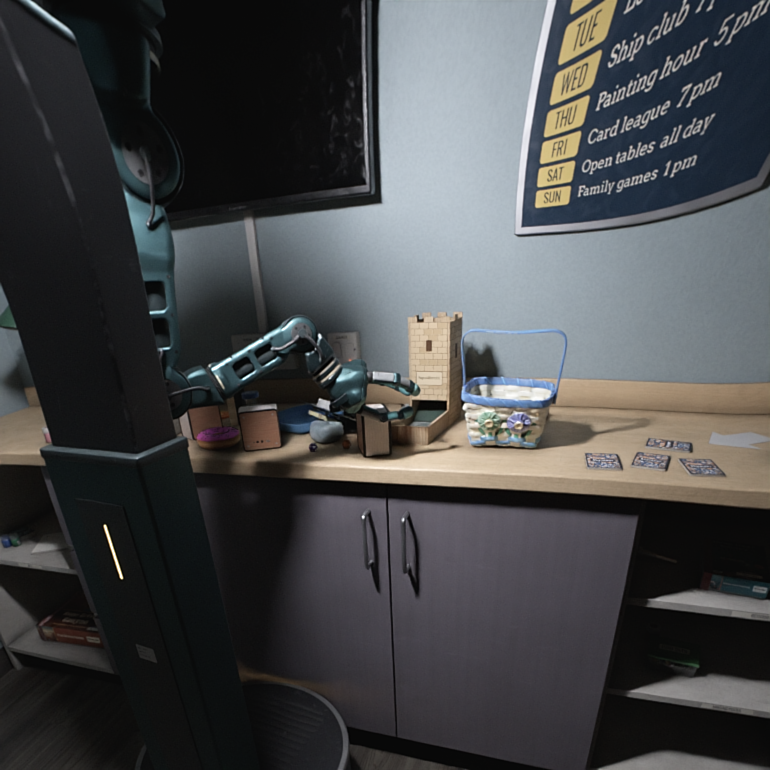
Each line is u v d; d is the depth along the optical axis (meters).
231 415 1.540
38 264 0.741
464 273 1.408
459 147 1.274
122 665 1.139
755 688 1.278
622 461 1.098
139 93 0.775
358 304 1.539
